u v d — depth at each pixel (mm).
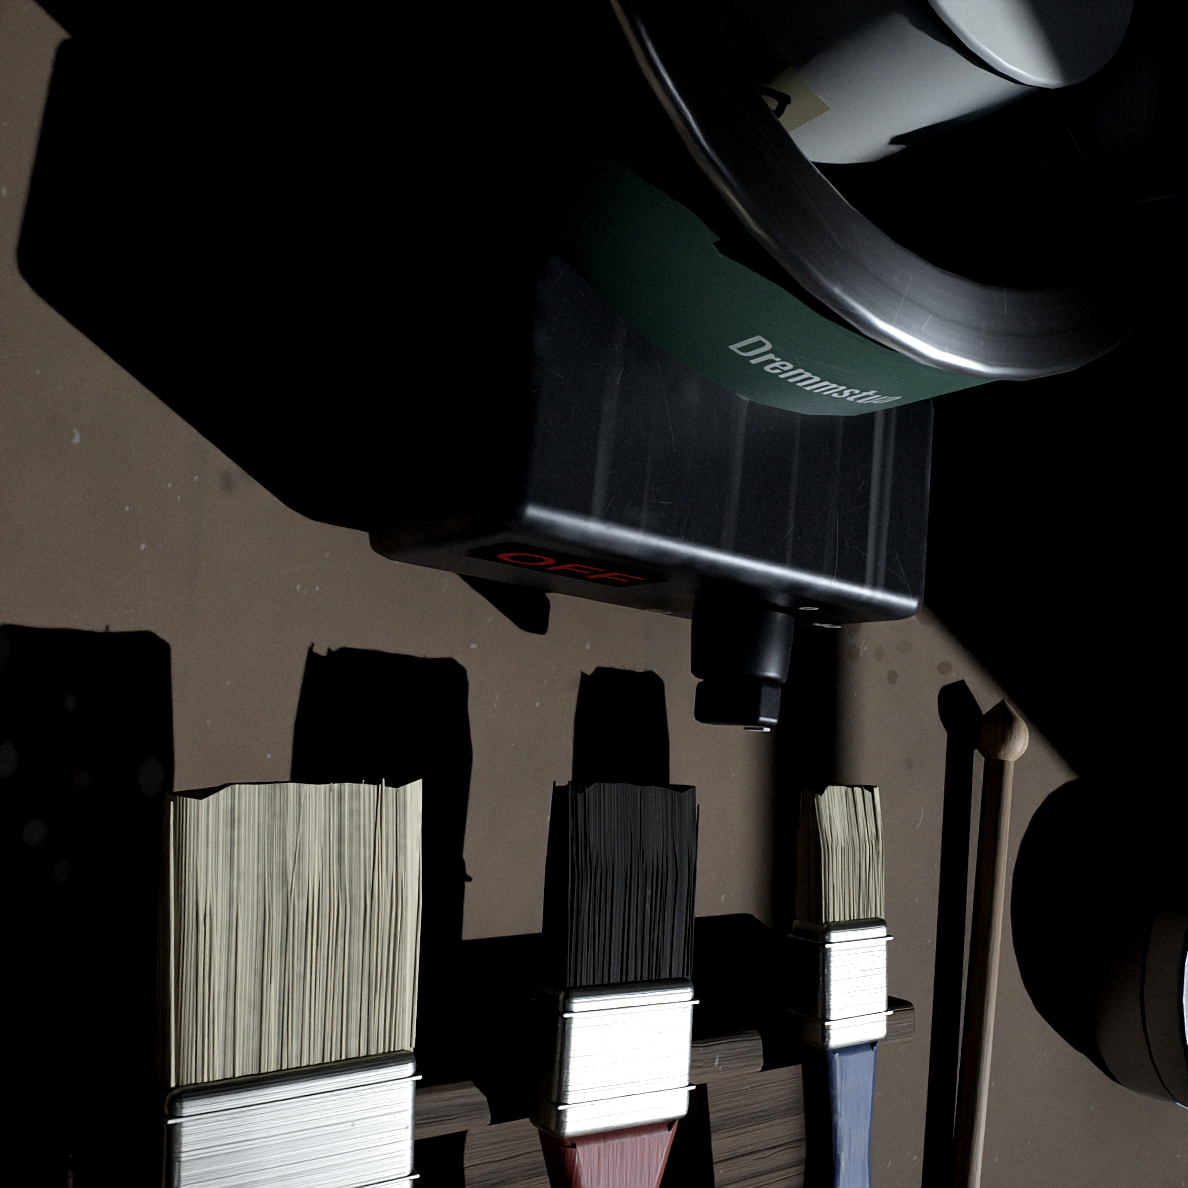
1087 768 459
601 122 212
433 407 262
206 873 224
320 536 289
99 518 261
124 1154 222
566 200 230
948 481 426
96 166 266
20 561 251
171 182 275
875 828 326
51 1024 247
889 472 292
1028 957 430
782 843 367
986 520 436
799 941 315
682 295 234
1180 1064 417
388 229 274
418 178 256
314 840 236
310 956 233
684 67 197
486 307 249
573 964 267
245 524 279
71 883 252
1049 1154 429
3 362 252
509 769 314
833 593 280
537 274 238
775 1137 343
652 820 284
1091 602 469
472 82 229
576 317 242
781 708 371
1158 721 490
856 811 323
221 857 225
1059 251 283
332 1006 234
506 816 312
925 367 241
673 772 345
